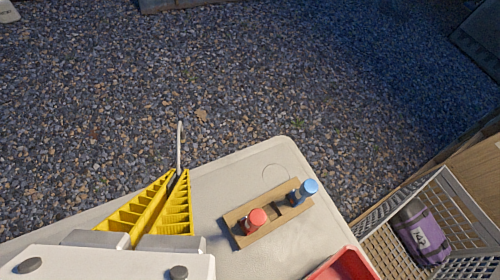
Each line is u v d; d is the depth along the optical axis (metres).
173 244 0.094
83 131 1.295
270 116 1.608
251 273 0.452
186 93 1.569
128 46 1.691
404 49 2.472
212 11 2.094
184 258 0.080
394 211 0.742
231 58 1.823
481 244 0.942
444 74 2.427
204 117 1.493
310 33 2.208
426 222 0.917
